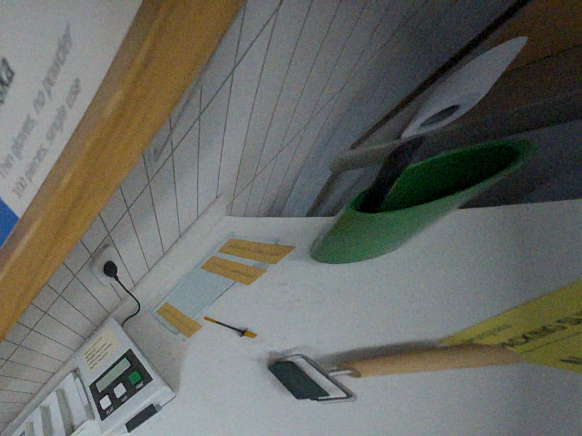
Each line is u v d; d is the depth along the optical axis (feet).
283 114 1.272
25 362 1.595
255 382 0.969
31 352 1.548
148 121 0.270
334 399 0.764
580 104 0.967
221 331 1.177
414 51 1.514
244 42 0.924
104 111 0.243
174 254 1.543
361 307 0.870
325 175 1.992
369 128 1.296
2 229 0.457
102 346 1.276
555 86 1.038
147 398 0.896
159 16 0.223
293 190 1.891
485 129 1.058
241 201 1.613
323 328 0.905
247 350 1.047
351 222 0.841
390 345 0.790
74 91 0.372
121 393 0.989
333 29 1.115
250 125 1.196
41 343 1.537
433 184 0.813
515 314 0.713
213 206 1.412
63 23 0.327
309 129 1.473
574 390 0.640
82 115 0.397
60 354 1.772
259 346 1.020
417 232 0.814
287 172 1.667
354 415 0.766
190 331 1.260
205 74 0.634
